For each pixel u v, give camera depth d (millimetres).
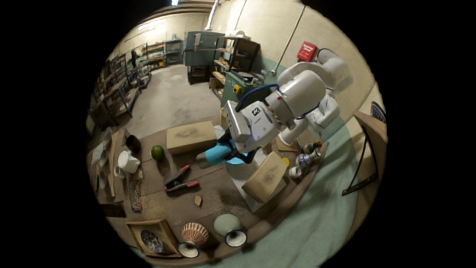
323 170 358
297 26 368
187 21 1526
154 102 1595
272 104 162
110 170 194
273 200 372
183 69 2980
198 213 277
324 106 295
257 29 837
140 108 1396
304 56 604
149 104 1526
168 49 2476
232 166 426
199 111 1732
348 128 396
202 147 425
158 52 2292
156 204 234
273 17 464
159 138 399
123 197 155
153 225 153
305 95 128
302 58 641
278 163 417
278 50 855
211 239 220
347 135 346
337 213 80
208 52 1661
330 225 68
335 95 241
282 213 268
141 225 122
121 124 1017
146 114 1367
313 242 61
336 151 374
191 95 1973
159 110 1509
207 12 1224
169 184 305
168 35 1759
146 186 256
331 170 282
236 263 95
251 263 84
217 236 234
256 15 595
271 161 414
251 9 510
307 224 137
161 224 164
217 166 411
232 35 1013
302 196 307
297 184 445
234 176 402
